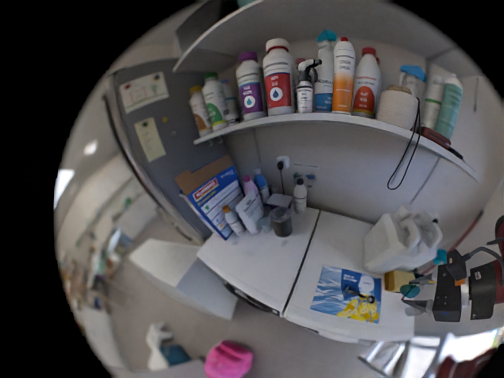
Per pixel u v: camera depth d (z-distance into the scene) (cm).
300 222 62.6
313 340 70.0
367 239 44.9
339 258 46.5
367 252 41.5
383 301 30.9
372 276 38.6
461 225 29.8
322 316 31.1
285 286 39.5
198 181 32.9
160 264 45.6
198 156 43.2
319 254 48.6
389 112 13.4
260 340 70.1
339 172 54.4
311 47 13.0
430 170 29.2
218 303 66.5
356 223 60.1
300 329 78.4
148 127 14.3
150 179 24.2
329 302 34.1
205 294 56.2
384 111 14.2
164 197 32.8
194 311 80.1
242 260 47.4
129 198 126.0
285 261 47.0
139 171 18.4
